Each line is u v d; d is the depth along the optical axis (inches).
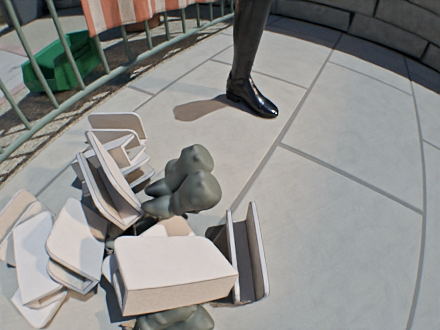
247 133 22.05
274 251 14.68
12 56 49.44
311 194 17.43
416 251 13.44
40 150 21.85
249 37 18.25
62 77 27.59
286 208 16.75
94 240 12.61
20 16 82.87
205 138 21.74
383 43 40.53
